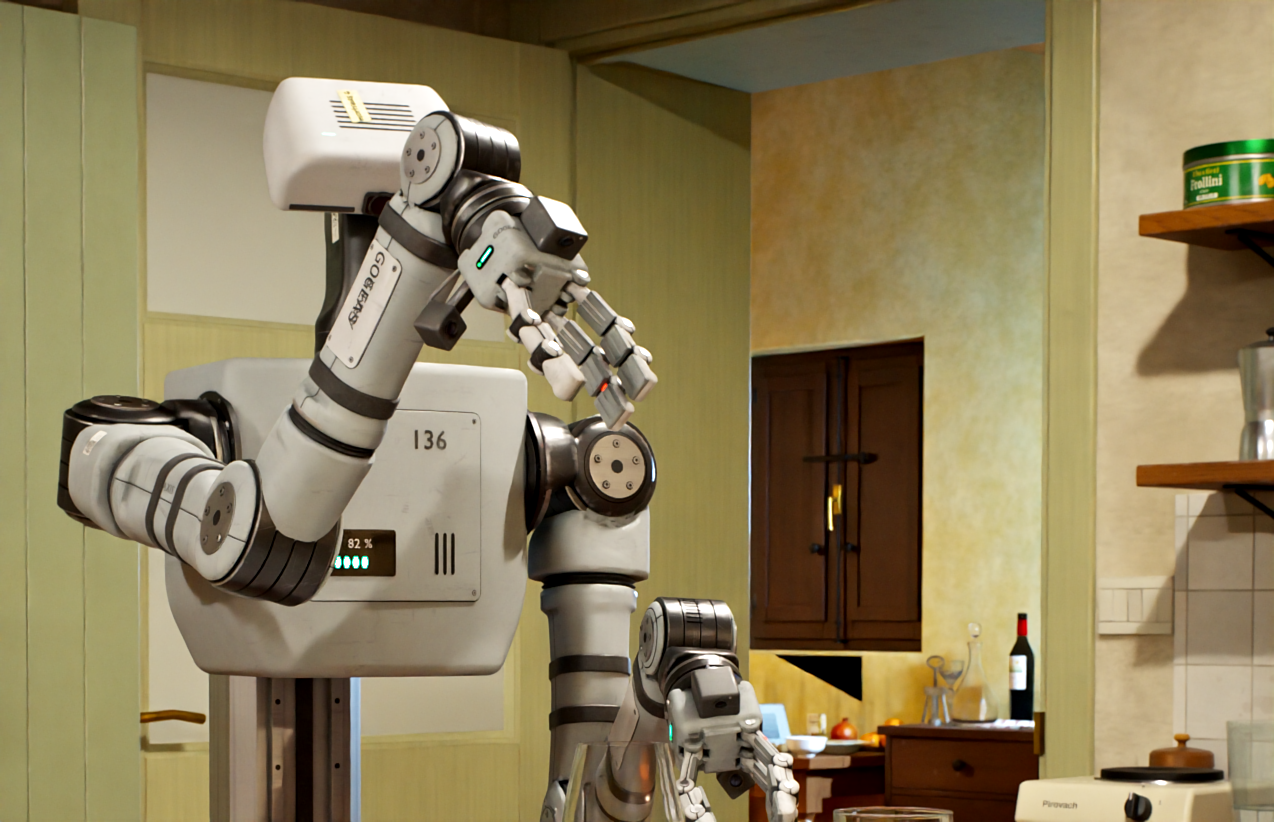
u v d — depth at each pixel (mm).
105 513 2243
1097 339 3873
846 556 8741
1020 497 8141
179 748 4102
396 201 1920
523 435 2461
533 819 4575
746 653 5000
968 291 8253
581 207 4655
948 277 8303
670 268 4830
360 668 2372
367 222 2415
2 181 3555
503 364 4501
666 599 2221
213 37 4096
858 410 8669
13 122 3564
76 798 3663
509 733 4547
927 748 7852
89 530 3665
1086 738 3890
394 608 2382
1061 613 3914
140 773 4048
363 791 4331
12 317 3572
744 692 2148
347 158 2334
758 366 8999
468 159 1878
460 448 2408
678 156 4836
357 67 4280
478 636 2428
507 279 1823
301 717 2563
